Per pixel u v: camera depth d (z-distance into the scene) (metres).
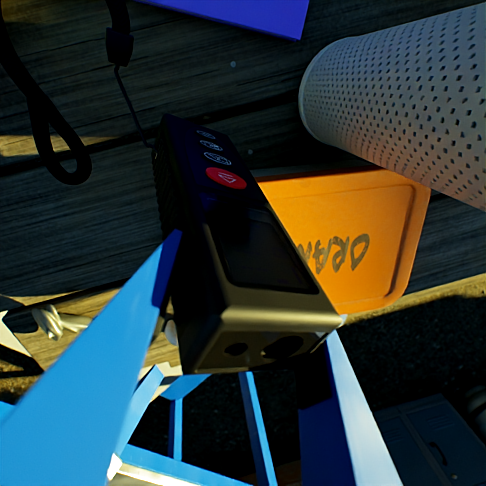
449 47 0.098
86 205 0.251
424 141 0.107
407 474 1.561
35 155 0.228
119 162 0.239
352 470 0.064
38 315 0.268
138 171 0.245
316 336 0.079
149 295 0.065
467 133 0.089
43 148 0.141
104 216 0.258
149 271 0.069
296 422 1.790
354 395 0.078
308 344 0.081
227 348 0.076
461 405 1.991
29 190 0.239
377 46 0.141
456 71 0.093
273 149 0.253
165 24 0.202
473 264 0.352
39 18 0.191
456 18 0.105
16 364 1.265
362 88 0.140
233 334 0.067
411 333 1.563
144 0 0.191
